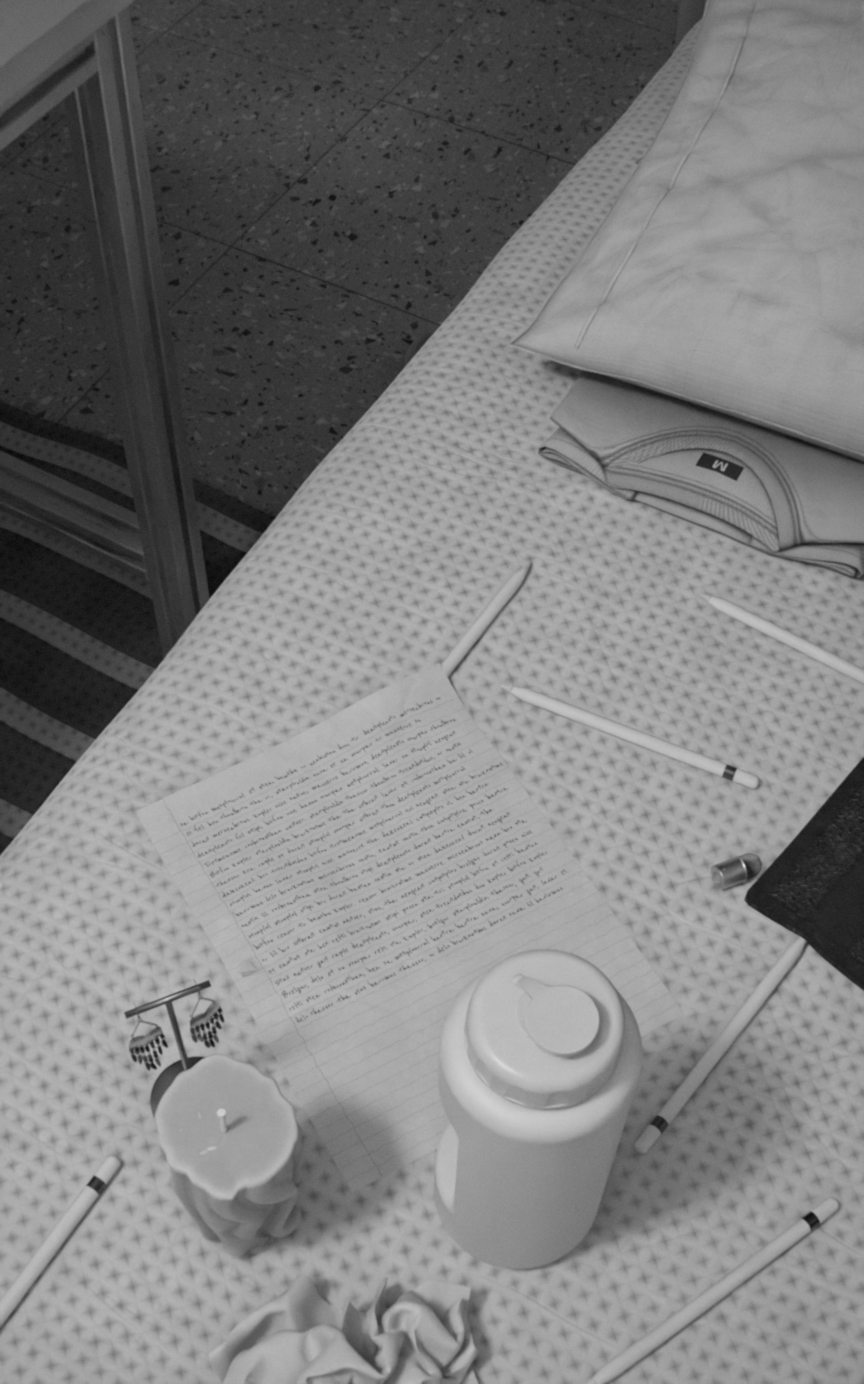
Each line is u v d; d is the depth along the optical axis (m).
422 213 2.299
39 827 1.045
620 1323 0.861
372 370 2.118
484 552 1.161
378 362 2.127
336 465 1.217
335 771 1.057
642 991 0.972
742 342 1.124
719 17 1.243
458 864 1.020
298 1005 0.964
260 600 1.138
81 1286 0.871
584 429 1.201
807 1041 0.953
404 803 1.045
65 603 1.896
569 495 1.191
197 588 1.700
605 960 0.983
